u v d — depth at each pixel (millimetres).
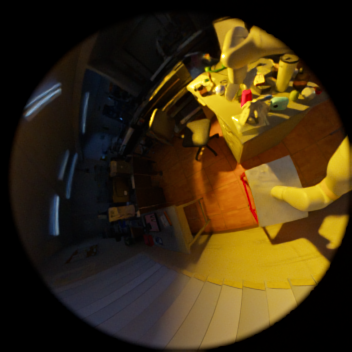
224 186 1088
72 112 1283
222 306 149
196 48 501
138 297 242
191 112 1141
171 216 704
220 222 1078
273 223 354
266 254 346
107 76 1060
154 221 854
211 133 1227
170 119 883
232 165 1027
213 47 473
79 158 2943
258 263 320
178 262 654
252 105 247
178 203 1601
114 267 547
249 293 157
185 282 353
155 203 1560
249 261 375
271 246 379
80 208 2580
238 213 938
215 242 825
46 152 736
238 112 384
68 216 1845
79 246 1274
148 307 186
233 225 958
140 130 1443
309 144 392
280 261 235
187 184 1491
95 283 295
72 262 544
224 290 223
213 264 501
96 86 2018
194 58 572
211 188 1210
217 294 220
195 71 592
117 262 733
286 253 250
